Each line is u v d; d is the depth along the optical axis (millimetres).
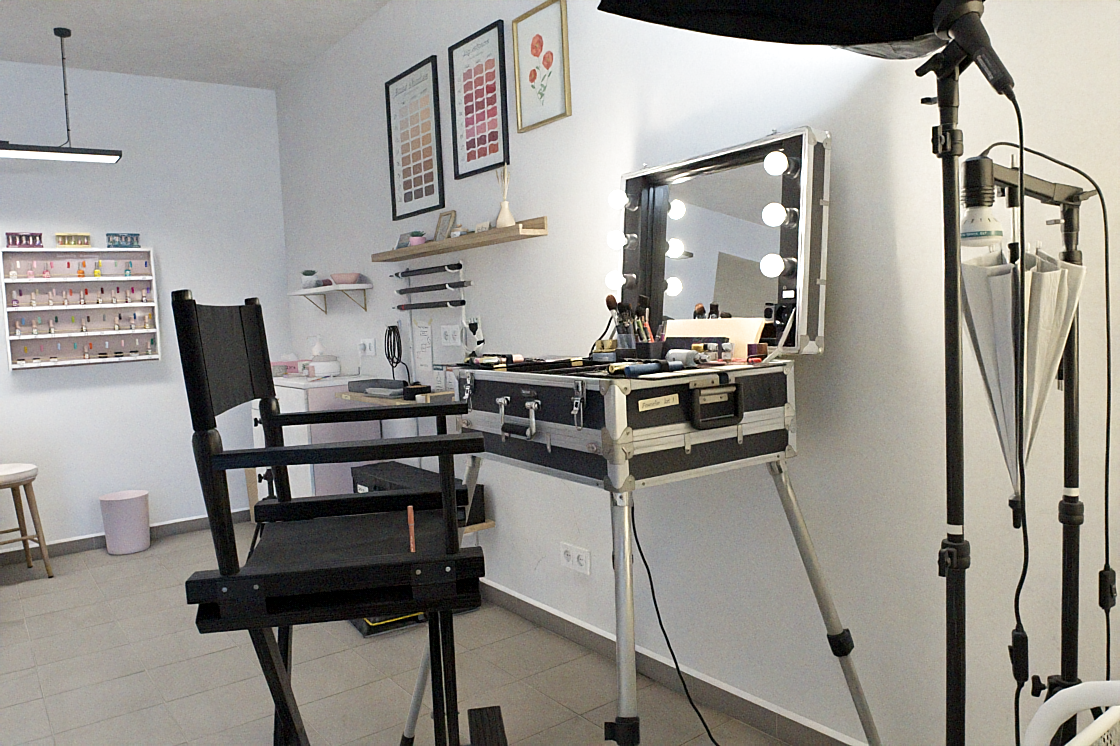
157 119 4347
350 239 4015
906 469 1748
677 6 1224
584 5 2469
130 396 4308
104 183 4203
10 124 3942
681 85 2179
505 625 2945
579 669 2552
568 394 1564
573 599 2764
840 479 1884
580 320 2610
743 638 2163
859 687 1706
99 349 4202
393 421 3786
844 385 1856
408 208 3477
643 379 1391
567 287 2651
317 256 4386
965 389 1631
